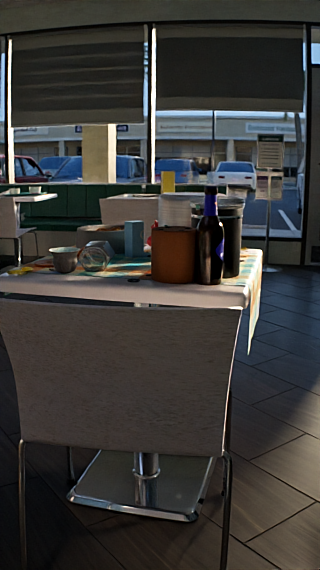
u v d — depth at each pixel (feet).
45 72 16.210
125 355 2.922
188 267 3.564
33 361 3.093
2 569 3.528
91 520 4.285
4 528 4.080
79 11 15.543
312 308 11.319
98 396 3.098
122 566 3.678
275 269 15.449
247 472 5.084
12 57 16.259
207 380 3.013
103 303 11.692
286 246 16.375
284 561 3.675
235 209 3.631
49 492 4.696
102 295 3.569
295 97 15.082
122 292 3.526
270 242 16.434
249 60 15.037
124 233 4.734
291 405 6.626
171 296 3.444
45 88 16.342
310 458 5.301
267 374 7.686
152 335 2.828
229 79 15.296
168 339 2.841
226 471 3.263
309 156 15.521
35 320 2.895
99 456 5.260
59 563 3.672
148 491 4.638
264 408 6.562
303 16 14.413
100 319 2.799
